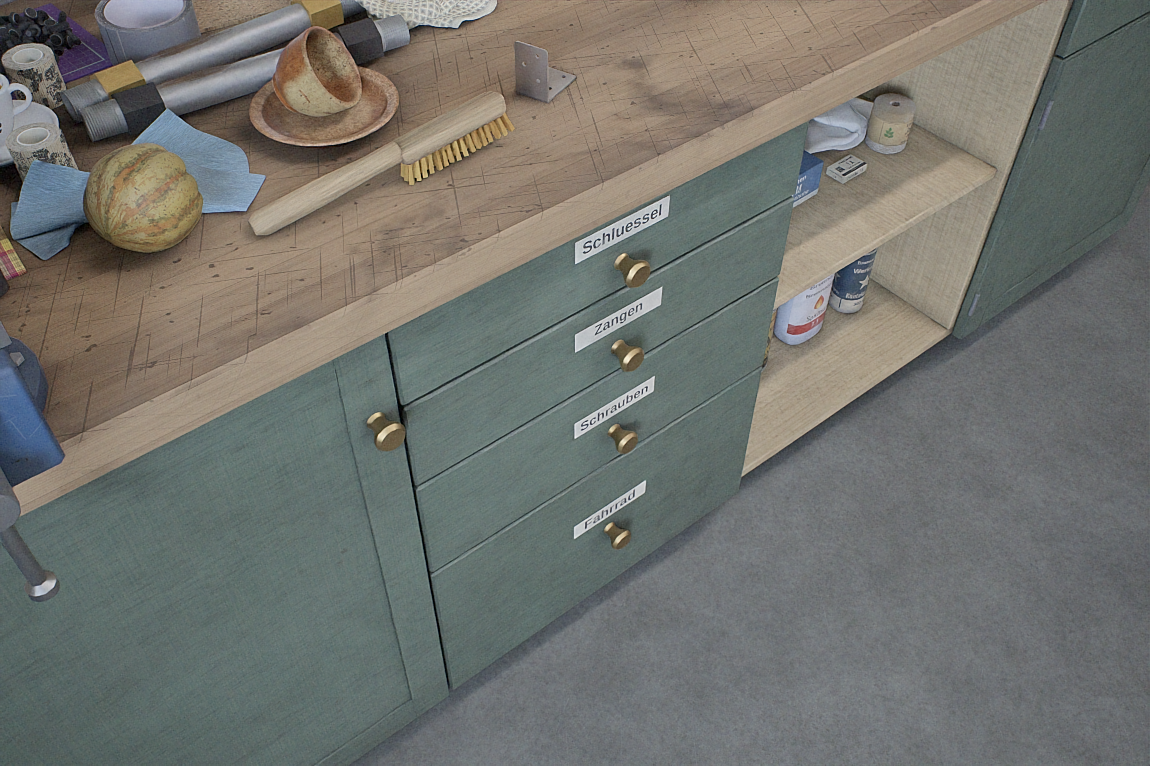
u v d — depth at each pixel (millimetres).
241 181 1008
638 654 1646
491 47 1187
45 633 921
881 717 1577
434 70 1153
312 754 1343
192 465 911
